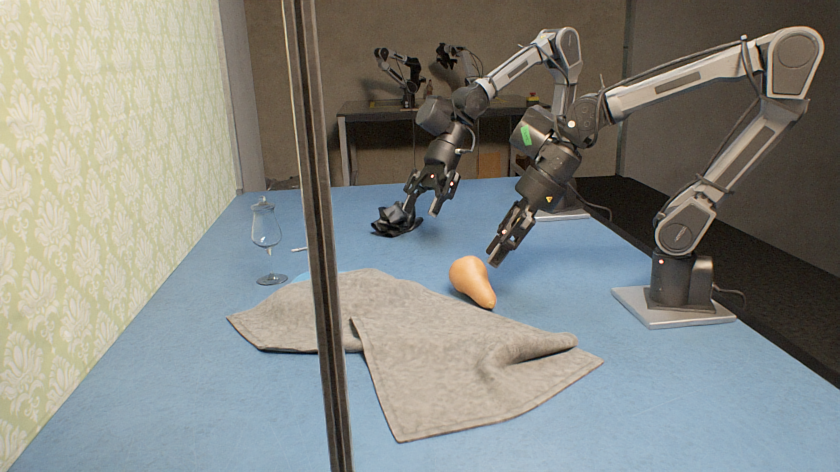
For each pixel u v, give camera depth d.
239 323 0.931
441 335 0.834
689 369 0.766
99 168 0.884
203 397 0.739
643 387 0.730
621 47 4.860
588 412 0.684
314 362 0.814
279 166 4.862
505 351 0.763
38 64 0.734
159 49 1.190
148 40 1.130
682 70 0.820
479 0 4.630
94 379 0.789
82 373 0.791
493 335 0.800
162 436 0.666
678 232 0.866
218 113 1.647
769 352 0.801
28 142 0.700
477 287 0.963
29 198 0.695
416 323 0.911
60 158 0.772
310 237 0.431
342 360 0.465
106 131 0.916
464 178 5.061
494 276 1.099
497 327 0.889
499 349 0.762
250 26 4.512
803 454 0.603
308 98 0.405
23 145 0.690
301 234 1.393
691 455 0.607
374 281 0.975
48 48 0.760
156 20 1.183
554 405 0.699
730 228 3.639
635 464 0.597
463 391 0.726
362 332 0.841
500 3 4.654
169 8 1.272
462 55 3.696
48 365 0.711
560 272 1.108
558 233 1.338
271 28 4.532
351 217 1.522
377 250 1.263
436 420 0.671
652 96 0.842
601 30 4.801
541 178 0.918
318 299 0.447
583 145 0.902
